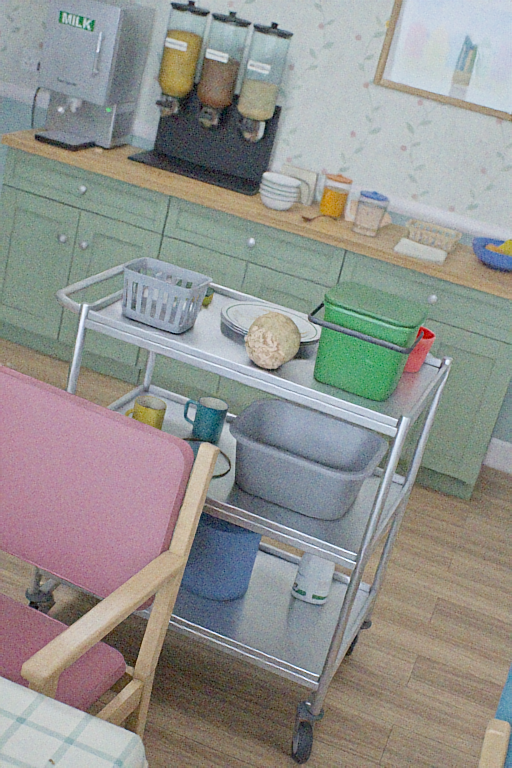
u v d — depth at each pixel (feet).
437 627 11.259
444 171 14.382
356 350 8.215
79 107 14.751
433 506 13.778
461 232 14.544
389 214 14.765
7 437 7.315
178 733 8.945
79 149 14.402
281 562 10.302
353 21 14.182
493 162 14.162
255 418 9.360
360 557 8.294
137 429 6.995
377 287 13.503
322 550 8.399
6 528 7.429
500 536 13.440
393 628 11.060
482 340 13.272
